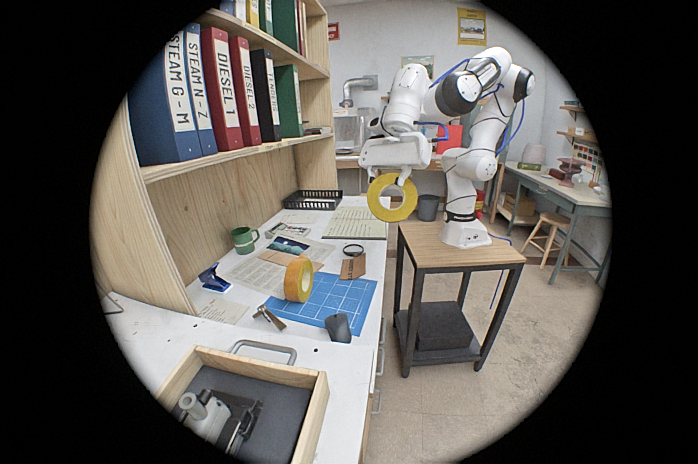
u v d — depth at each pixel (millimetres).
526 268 1936
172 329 380
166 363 314
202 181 785
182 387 257
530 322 1388
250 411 216
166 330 377
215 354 281
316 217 1253
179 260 699
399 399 1039
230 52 527
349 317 593
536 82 2391
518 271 839
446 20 2318
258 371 276
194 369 283
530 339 1267
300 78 1248
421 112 559
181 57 364
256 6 561
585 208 1399
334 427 244
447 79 471
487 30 2265
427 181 3198
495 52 581
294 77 867
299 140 922
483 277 1871
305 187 1613
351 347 350
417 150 492
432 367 1184
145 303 449
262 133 746
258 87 683
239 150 560
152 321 394
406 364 1083
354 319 586
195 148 437
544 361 1110
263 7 599
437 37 2427
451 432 868
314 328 567
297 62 916
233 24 482
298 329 566
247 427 207
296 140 893
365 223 1126
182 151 406
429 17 2340
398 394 1063
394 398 1045
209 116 469
